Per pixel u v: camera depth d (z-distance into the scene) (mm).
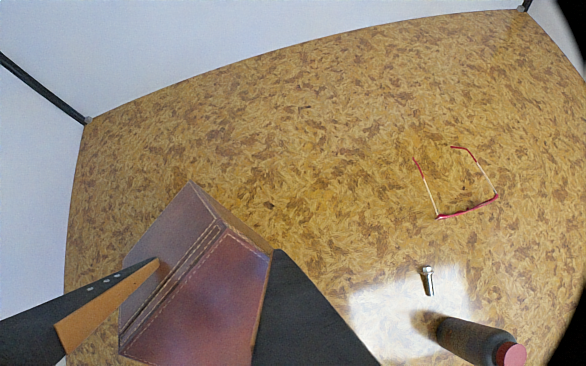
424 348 324
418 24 570
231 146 570
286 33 610
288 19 572
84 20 470
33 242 502
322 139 517
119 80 656
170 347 129
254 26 579
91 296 96
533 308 279
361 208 444
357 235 428
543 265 298
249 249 136
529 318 276
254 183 520
